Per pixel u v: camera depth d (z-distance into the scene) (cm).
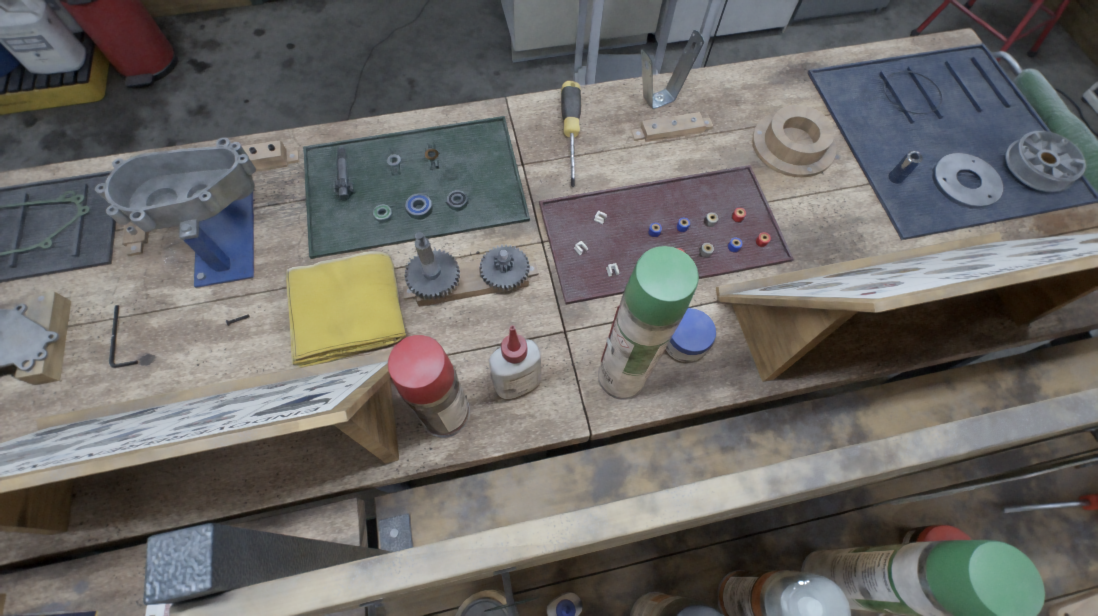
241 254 82.3
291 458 70.9
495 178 89.4
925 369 124.0
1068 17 234.7
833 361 78.0
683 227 84.8
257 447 71.4
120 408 71.1
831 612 67.7
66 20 203.4
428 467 70.8
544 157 91.7
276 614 26.9
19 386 74.0
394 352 55.9
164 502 68.4
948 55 103.2
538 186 89.3
